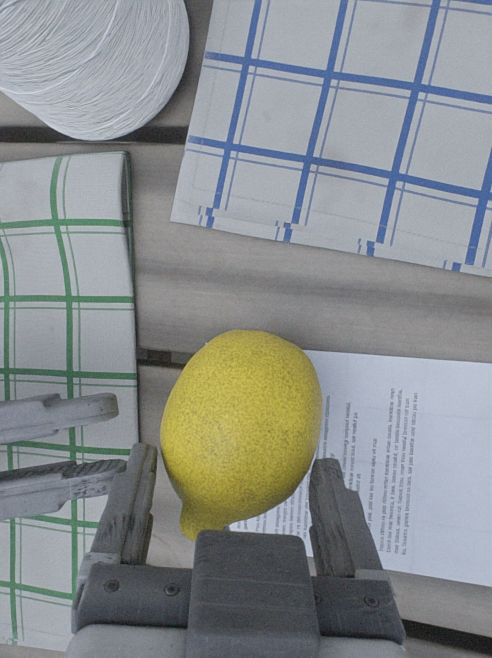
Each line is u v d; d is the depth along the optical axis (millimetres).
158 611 151
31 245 350
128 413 347
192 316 338
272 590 136
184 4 317
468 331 299
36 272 356
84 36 247
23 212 342
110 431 350
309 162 309
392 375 309
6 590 371
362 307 312
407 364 307
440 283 302
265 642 124
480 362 298
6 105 365
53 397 252
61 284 352
